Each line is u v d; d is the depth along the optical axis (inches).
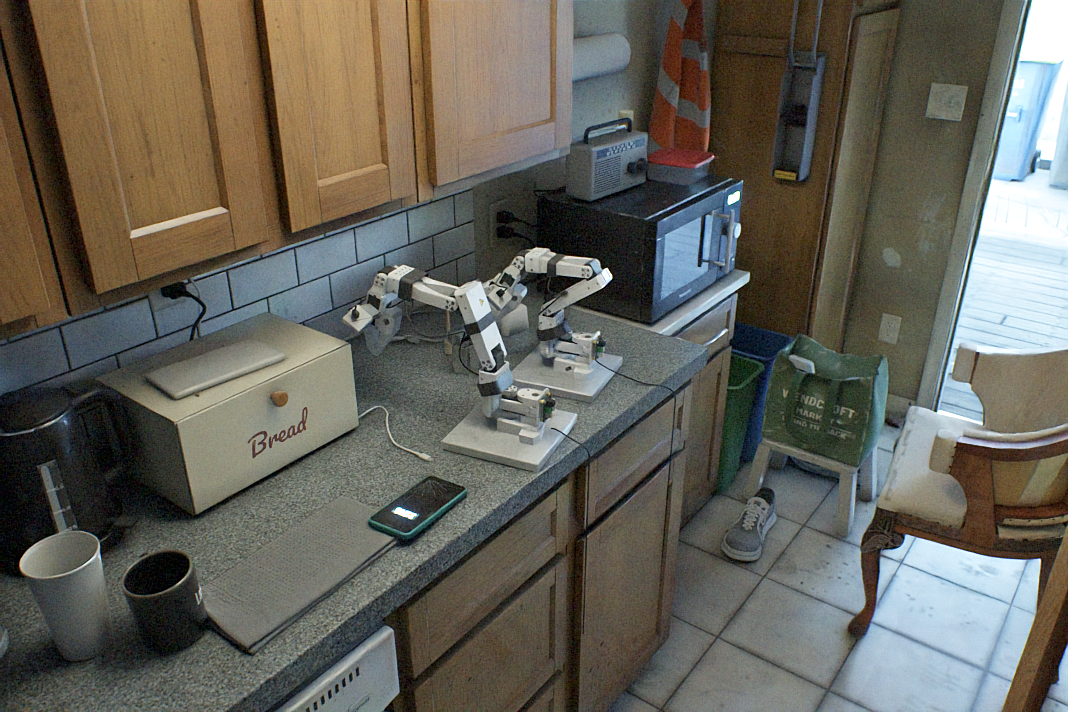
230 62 44.26
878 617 95.17
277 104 47.19
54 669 40.92
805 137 106.26
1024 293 179.59
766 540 107.25
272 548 48.48
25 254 38.69
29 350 52.52
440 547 49.11
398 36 52.78
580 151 81.44
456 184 61.91
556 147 68.98
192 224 45.02
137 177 42.24
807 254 115.29
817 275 116.39
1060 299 176.70
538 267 63.92
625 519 69.47
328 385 56.93
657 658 89.93
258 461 53.85
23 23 36.84
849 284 128.09
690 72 100.68
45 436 45.09
